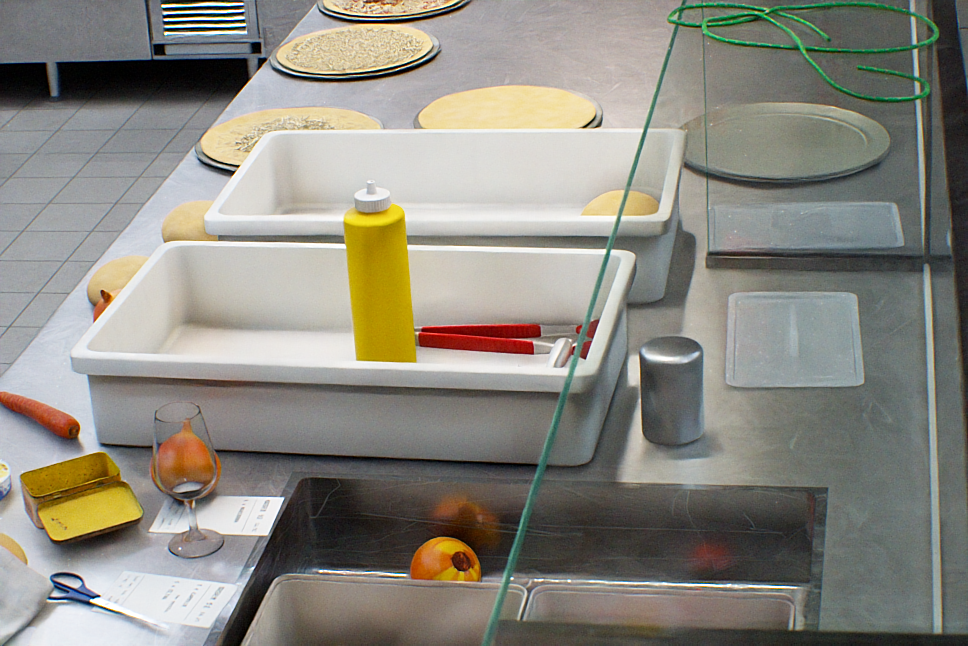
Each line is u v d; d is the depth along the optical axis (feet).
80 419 8.168
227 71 22.289
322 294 8.637
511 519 7.551
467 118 11.002
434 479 7.558
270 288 8.675
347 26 12.797
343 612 7.163
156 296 8.542
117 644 6.682
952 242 5.692
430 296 8.539
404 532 7.655
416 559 7.433
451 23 12.709
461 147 9.741
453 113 11.093
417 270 8.503
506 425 7.536
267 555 7.226
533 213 9.725
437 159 9.785
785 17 7.647
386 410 7.611
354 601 7.136
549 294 8.427
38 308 16.871
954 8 7.681
